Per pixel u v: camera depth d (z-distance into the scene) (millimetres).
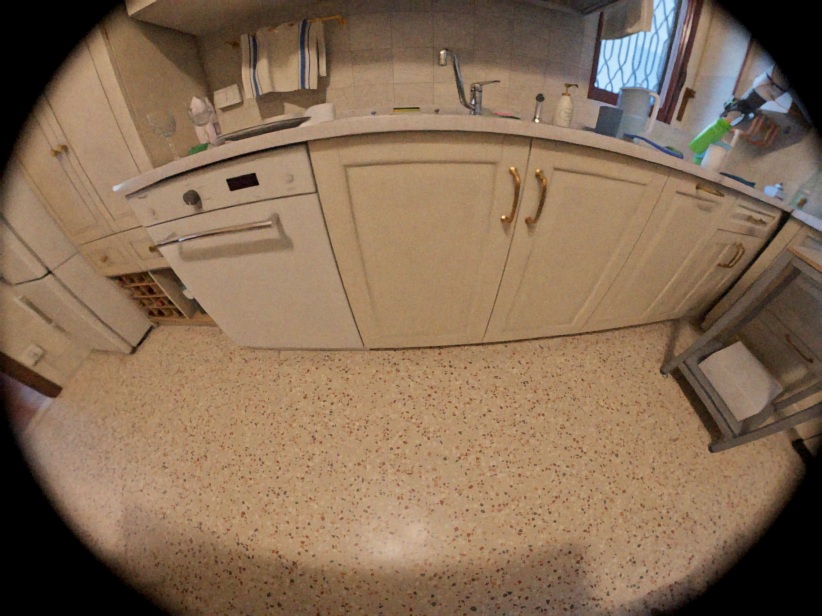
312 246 573
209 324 1091
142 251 663
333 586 344
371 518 516
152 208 423
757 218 482
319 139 392
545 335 920
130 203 397
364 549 439
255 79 559
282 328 808
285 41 491
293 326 801
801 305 412
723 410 500
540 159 435
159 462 531
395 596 334
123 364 845
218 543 379
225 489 522
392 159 436
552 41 548
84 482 358
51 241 459
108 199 482
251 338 854
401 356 997
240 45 497
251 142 358
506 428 739
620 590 260
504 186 483
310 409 800
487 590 337
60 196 406
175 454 573
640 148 374
